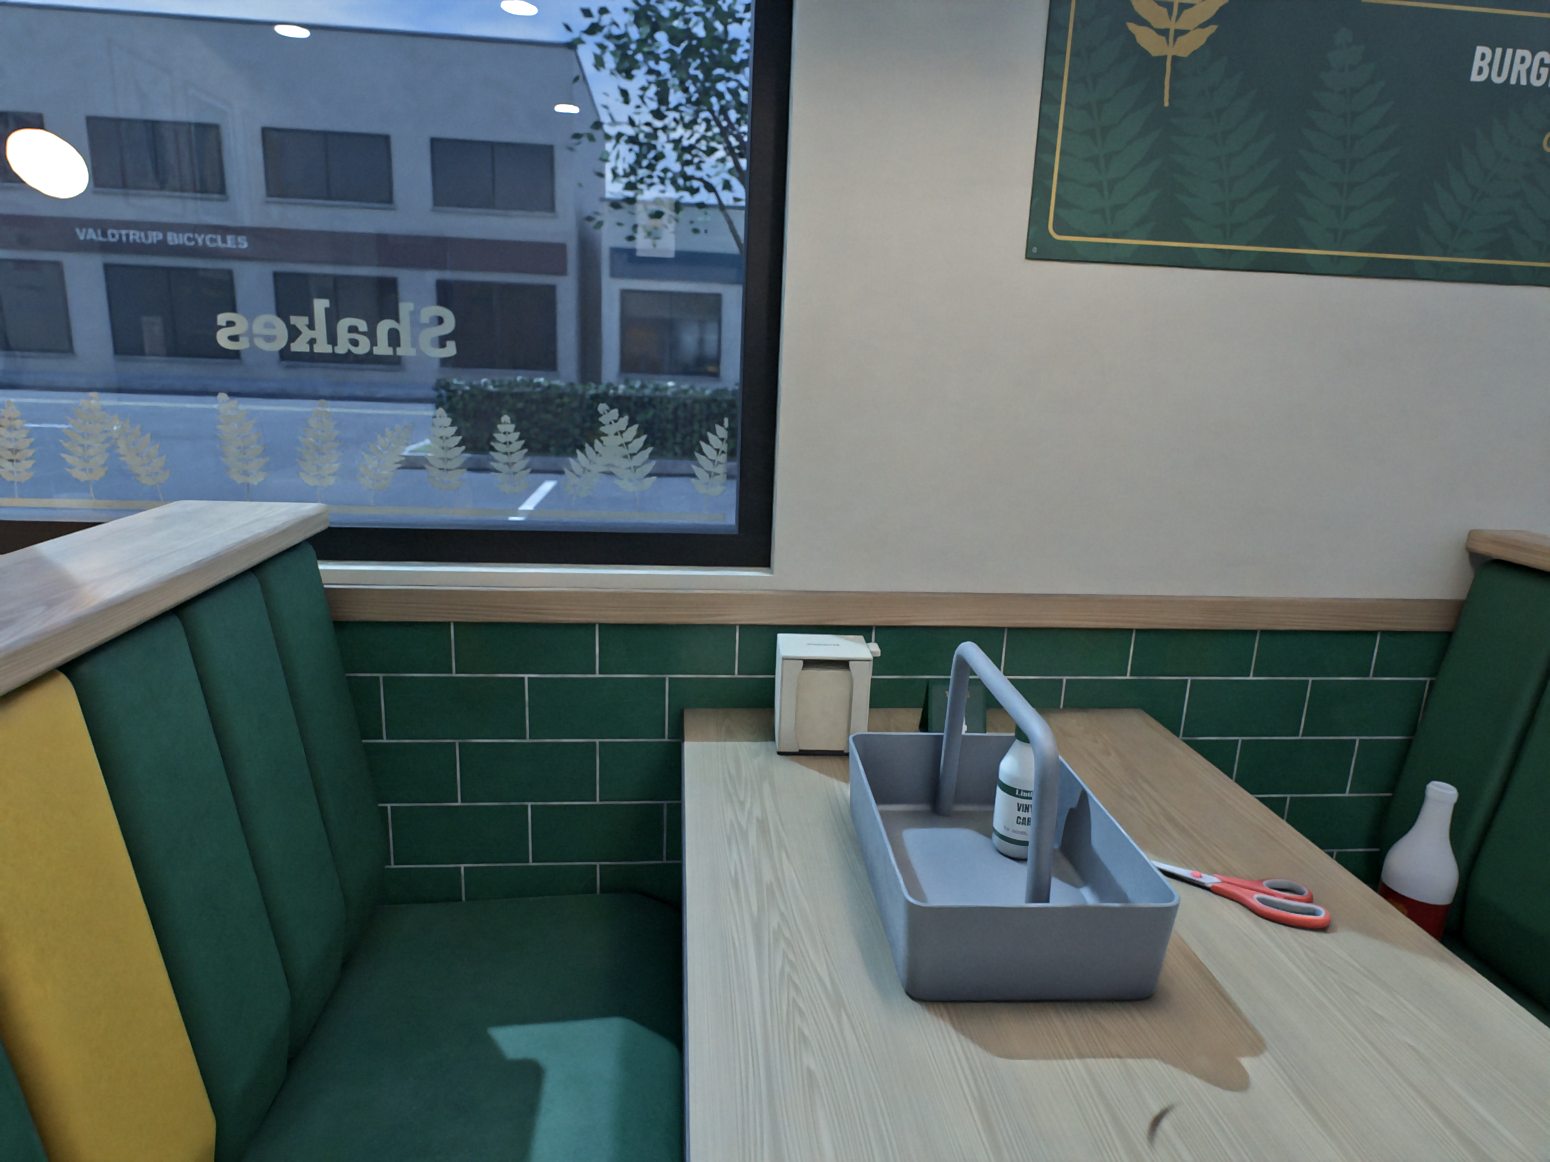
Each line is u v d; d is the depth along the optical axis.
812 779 1.143
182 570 0.865
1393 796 1.475
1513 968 1.260
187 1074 0.802
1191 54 1.209
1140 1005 0.763
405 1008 1.138
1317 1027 0.746
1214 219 1.262
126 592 0.781
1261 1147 0.628
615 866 1.401
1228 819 1.084
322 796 1.147
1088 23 1.188
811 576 1.332
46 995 0.658
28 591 0.768
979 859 0.967
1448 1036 0.741
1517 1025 0.757
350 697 1.261
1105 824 0.889
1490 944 1.294
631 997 1.163
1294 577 1.407
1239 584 1.401
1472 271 1.315
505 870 1.385
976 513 1.334
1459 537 1.418
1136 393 1.315
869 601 1.330
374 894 1.290
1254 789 1.479
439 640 1.292
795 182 1.204
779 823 1.033
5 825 0.643
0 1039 0.620
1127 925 0.743
